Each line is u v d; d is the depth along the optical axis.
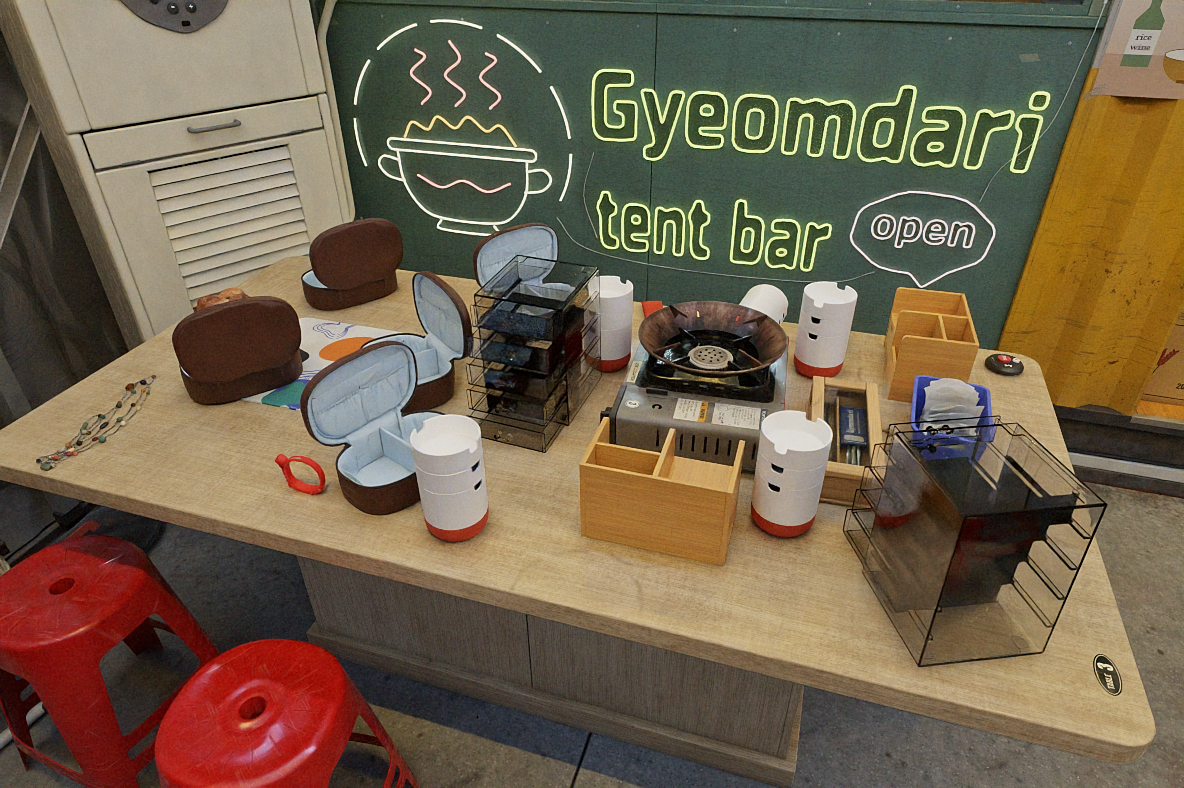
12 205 1.895
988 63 1.928
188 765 1.171
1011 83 1.936
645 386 1.356
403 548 1.149
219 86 1.824
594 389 1.513
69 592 1.462
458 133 2.475
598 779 1.620
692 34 2.104
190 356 1.368
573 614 1.060
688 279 2.500
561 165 2.425
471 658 1.738
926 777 1.619
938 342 1.386
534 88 2.320
